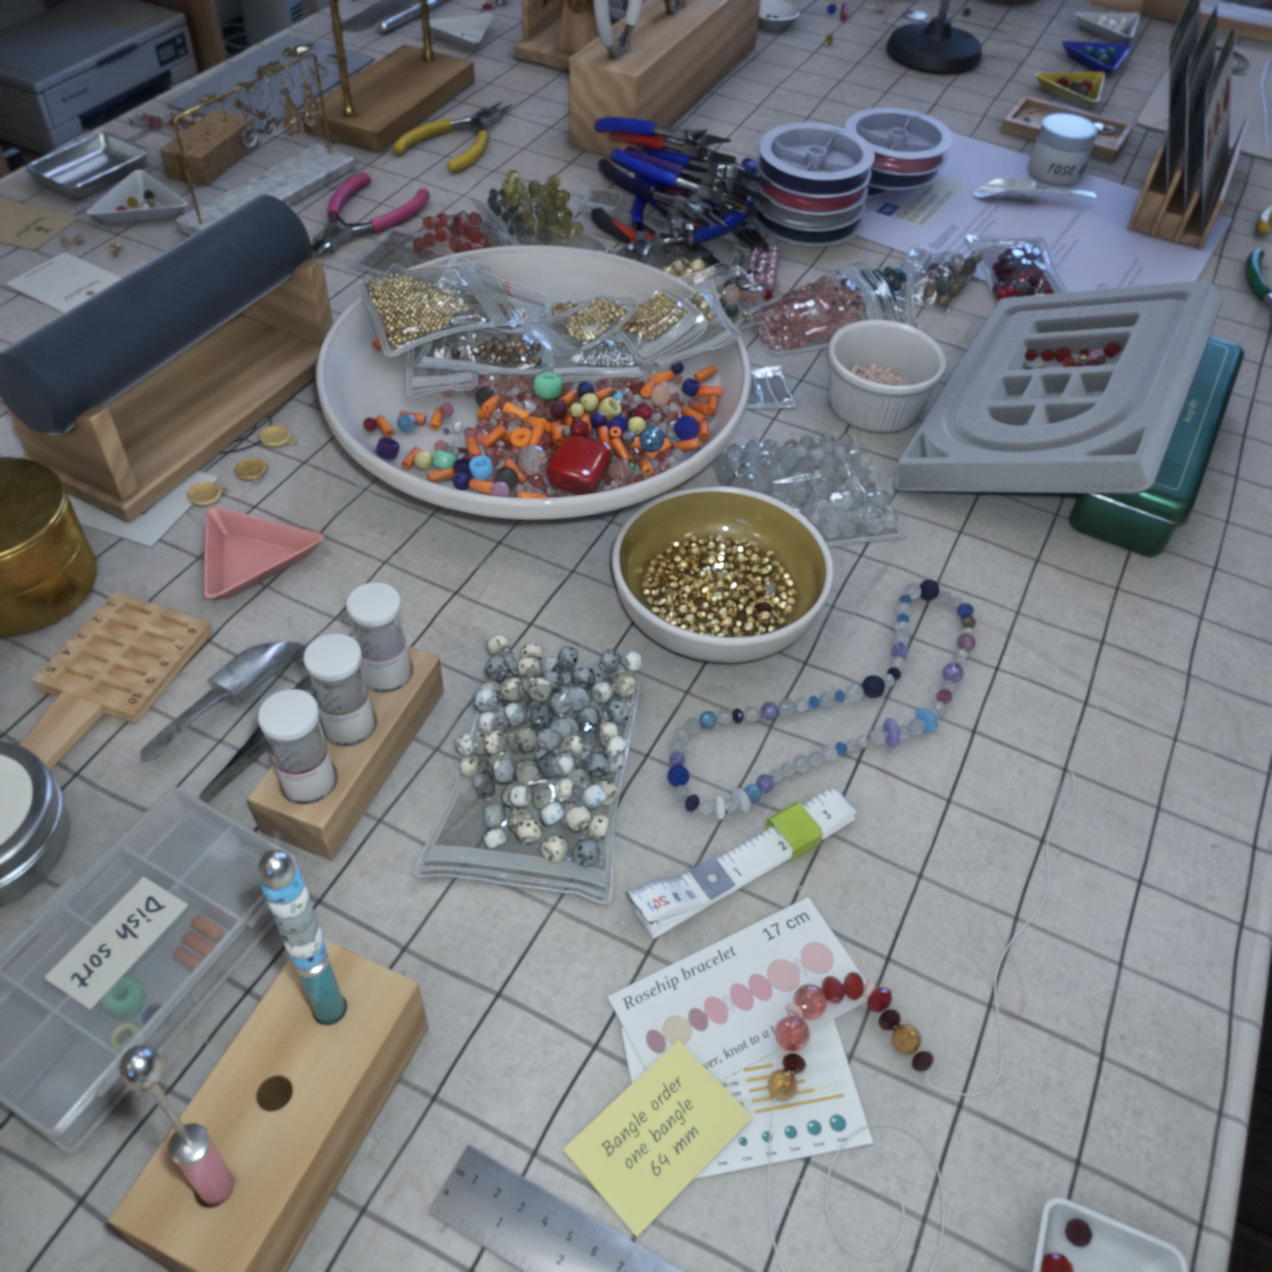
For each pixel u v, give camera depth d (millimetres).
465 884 493
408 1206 408
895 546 646
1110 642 605
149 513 634
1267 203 936
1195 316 686
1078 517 652
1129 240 884
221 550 614
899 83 1057
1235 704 581
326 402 602
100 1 2331
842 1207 415
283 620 588
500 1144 423
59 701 538
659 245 820
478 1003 459
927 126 909
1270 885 511
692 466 585
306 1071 396
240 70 1004
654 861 505
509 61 1048
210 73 1003
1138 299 731
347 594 602
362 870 495
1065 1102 443
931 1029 460
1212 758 557
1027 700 576
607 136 921
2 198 846
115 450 602
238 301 656
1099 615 618
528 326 687
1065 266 854
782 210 842
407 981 419
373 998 414
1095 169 962
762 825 520
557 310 695
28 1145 415
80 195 846
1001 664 591
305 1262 395
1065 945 488
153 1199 367
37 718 540
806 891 499
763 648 551
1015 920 494
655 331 668
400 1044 423
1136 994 474
